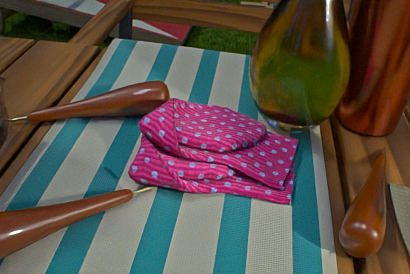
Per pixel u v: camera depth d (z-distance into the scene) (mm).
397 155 371
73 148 335
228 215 292
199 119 353
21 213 242
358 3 338
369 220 257
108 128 362
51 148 332
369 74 353
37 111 357
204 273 250
